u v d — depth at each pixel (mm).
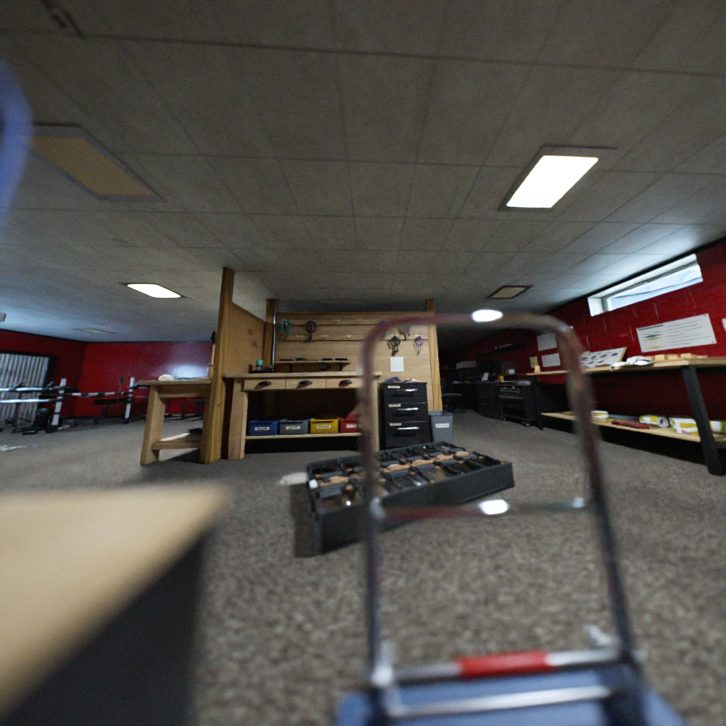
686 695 352
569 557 632
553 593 525
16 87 681
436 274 1887
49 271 1724
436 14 561
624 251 1604
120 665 103
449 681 297
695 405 1215
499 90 709
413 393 1746
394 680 252
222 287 1683
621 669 260
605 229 1367
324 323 2311
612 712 265
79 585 89
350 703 276
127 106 731
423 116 774
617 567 279
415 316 322
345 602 513
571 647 418
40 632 76
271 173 969
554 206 1175
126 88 688
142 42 597
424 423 1712
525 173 987
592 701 258
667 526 758
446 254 1599
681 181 1046
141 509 145
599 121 799
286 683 375
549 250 1575
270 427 1670
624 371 1978
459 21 573
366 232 1354
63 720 84
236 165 932
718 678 371
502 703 256
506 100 734
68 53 614
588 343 2401
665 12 565
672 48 626
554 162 942
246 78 670
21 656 72
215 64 640
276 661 405
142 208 1143
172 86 685
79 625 89
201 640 150
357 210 1183
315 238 1399
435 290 2208
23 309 2505
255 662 404
